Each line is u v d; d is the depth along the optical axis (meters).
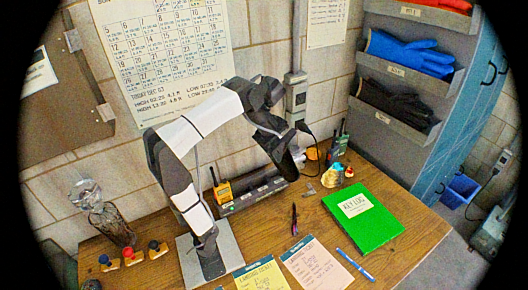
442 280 1.308
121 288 0.621
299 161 0.956
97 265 0.675
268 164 1.042
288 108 0.882
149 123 0.663
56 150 0.485
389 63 0.760
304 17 0.736
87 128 0.503
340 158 1.053
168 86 0.634
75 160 0.601
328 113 1.081
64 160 0.583
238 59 0.703
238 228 0.789
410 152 0.898
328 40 0.835
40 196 0.585
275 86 0.567
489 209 1.630
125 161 0.690
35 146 0.449
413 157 0.893
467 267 1.340
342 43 0.884
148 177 0.766
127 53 0.533
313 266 0.671
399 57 0.727
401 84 0.831
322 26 0.787
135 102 0.609
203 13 0.575
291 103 0.848
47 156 0.478
